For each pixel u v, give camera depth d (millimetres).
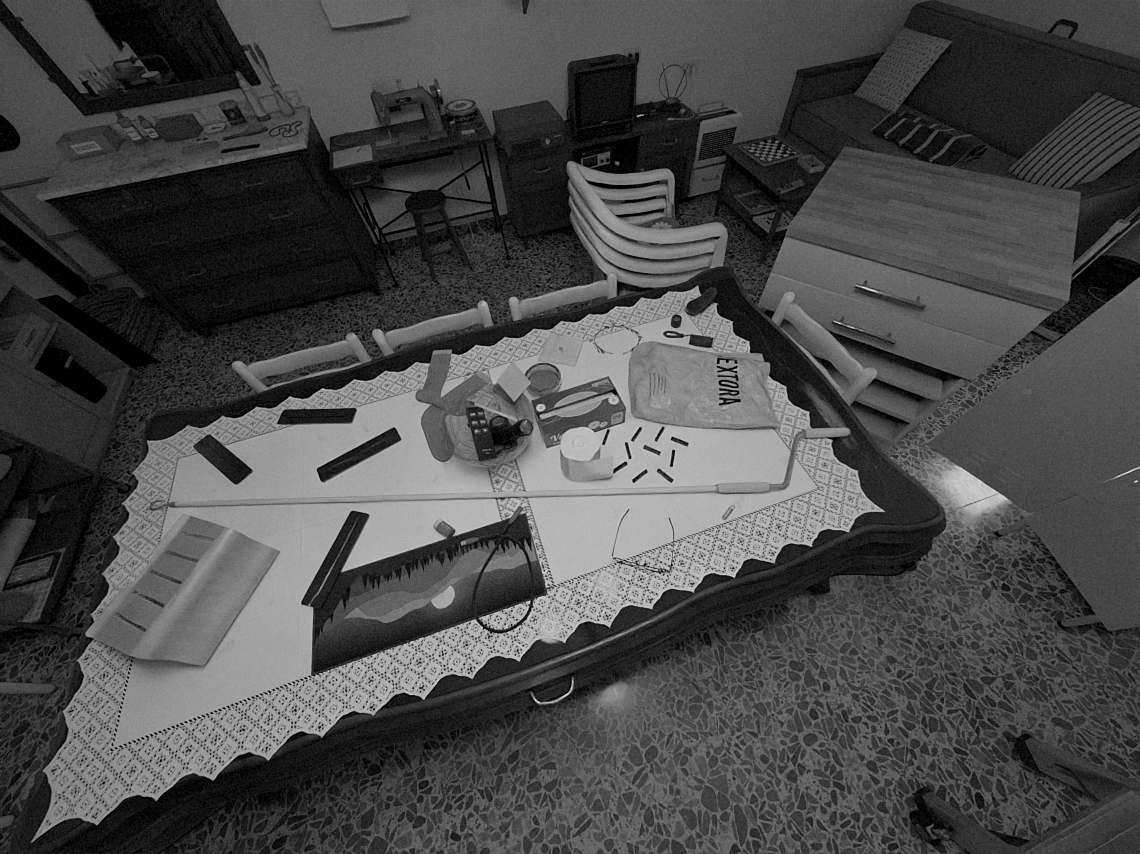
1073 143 2098
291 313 2745
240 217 2191
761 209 2816
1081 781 1159
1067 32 2274
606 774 1351
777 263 1518
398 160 2238
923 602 1573
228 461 1146
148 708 833
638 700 1456
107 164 2009
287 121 2176
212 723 812
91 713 834
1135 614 1288
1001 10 2496
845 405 1132
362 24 2119
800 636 1535
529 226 2803
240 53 2047
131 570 994
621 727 1416
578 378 1243
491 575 937
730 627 1565
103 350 2327
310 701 822
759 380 1146
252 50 1994
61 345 2239
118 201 1989
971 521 1729
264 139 2064
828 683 1450
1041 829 1222
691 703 1442
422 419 1187
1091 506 1368
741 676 1477
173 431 1225
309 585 950
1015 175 2322
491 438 1054
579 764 1369
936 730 1362
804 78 2909
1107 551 1339
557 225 2858
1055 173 2157
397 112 2442
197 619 852
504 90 2515
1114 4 2100
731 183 3243
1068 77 2166
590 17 2368
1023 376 1353
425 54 2280
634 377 1151
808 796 1292
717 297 1406
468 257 2974
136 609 839
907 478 1007
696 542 951
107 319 2689
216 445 1178
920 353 1453
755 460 1057
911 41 2716
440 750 1411
